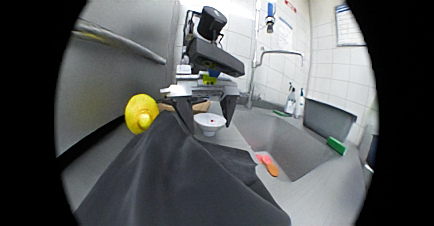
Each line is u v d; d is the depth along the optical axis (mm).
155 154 70
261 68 606
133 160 69
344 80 256
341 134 170
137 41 169
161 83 407
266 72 621
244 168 103
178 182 73
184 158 96
